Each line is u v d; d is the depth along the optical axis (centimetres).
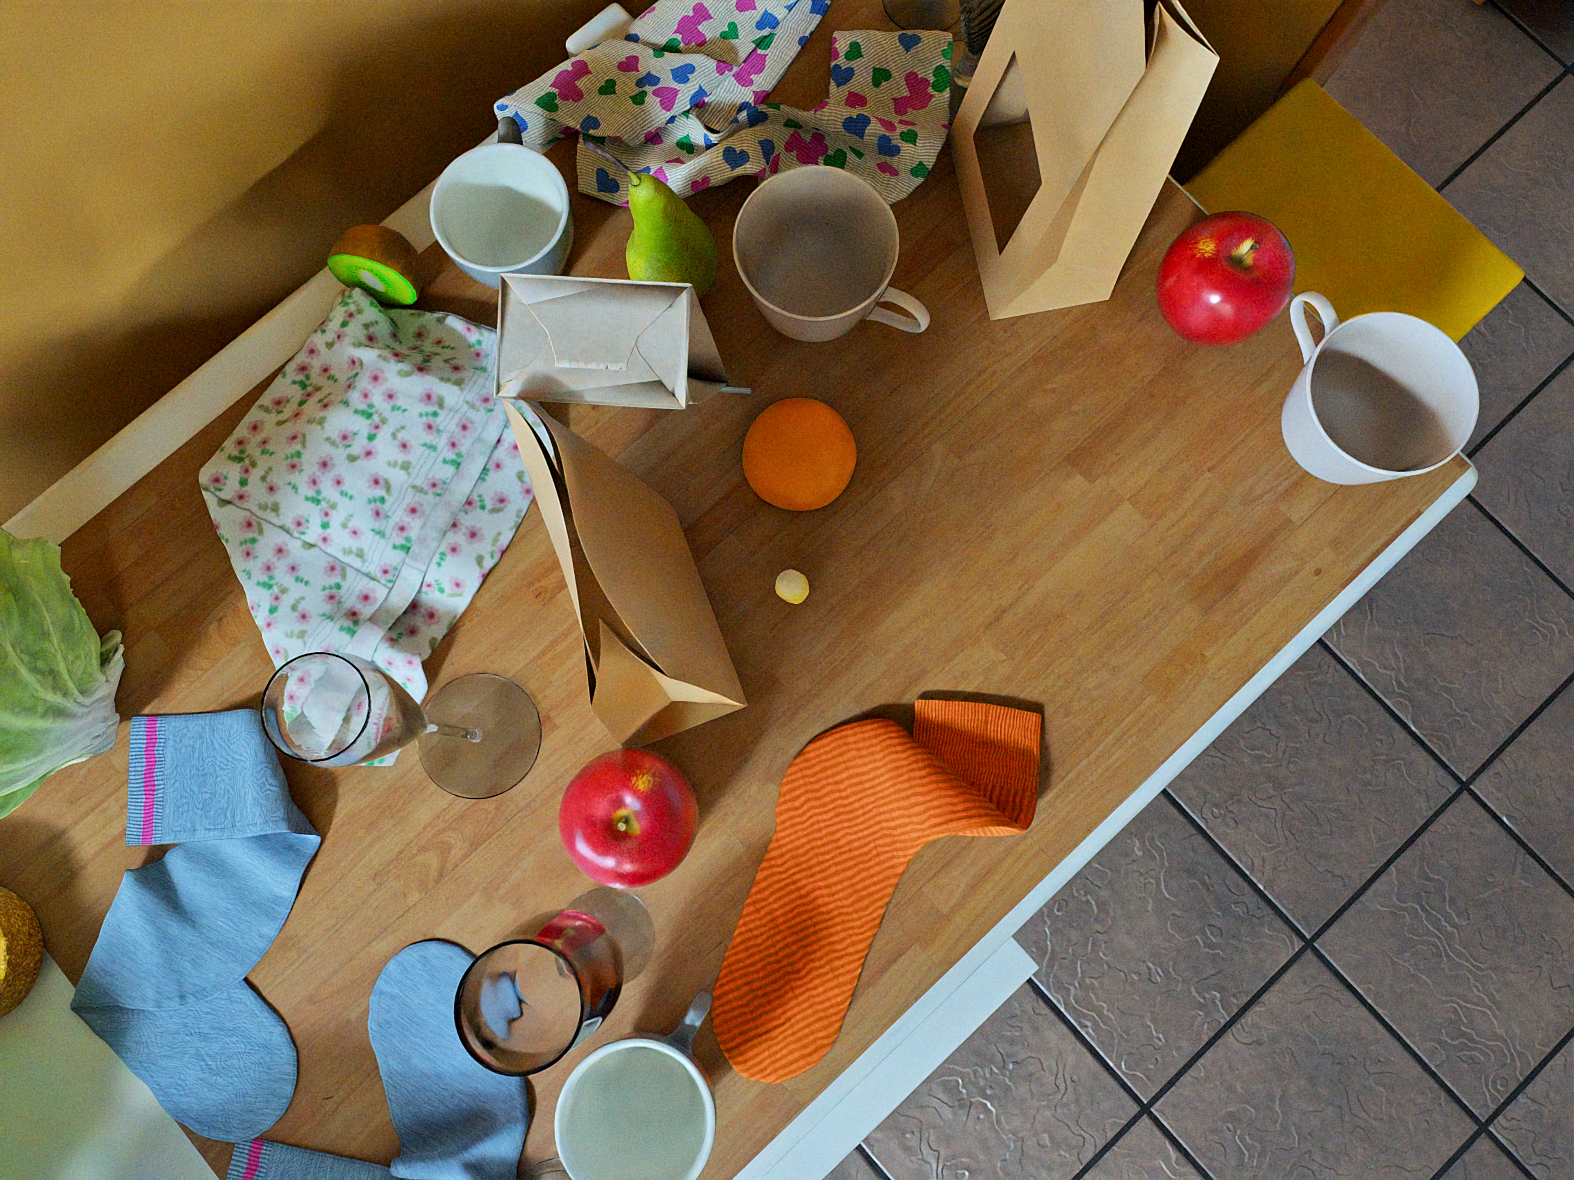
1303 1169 143.6
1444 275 106.3
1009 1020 147.0
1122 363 72.0
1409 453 67.8
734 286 73.1
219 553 70.2
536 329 46.8
